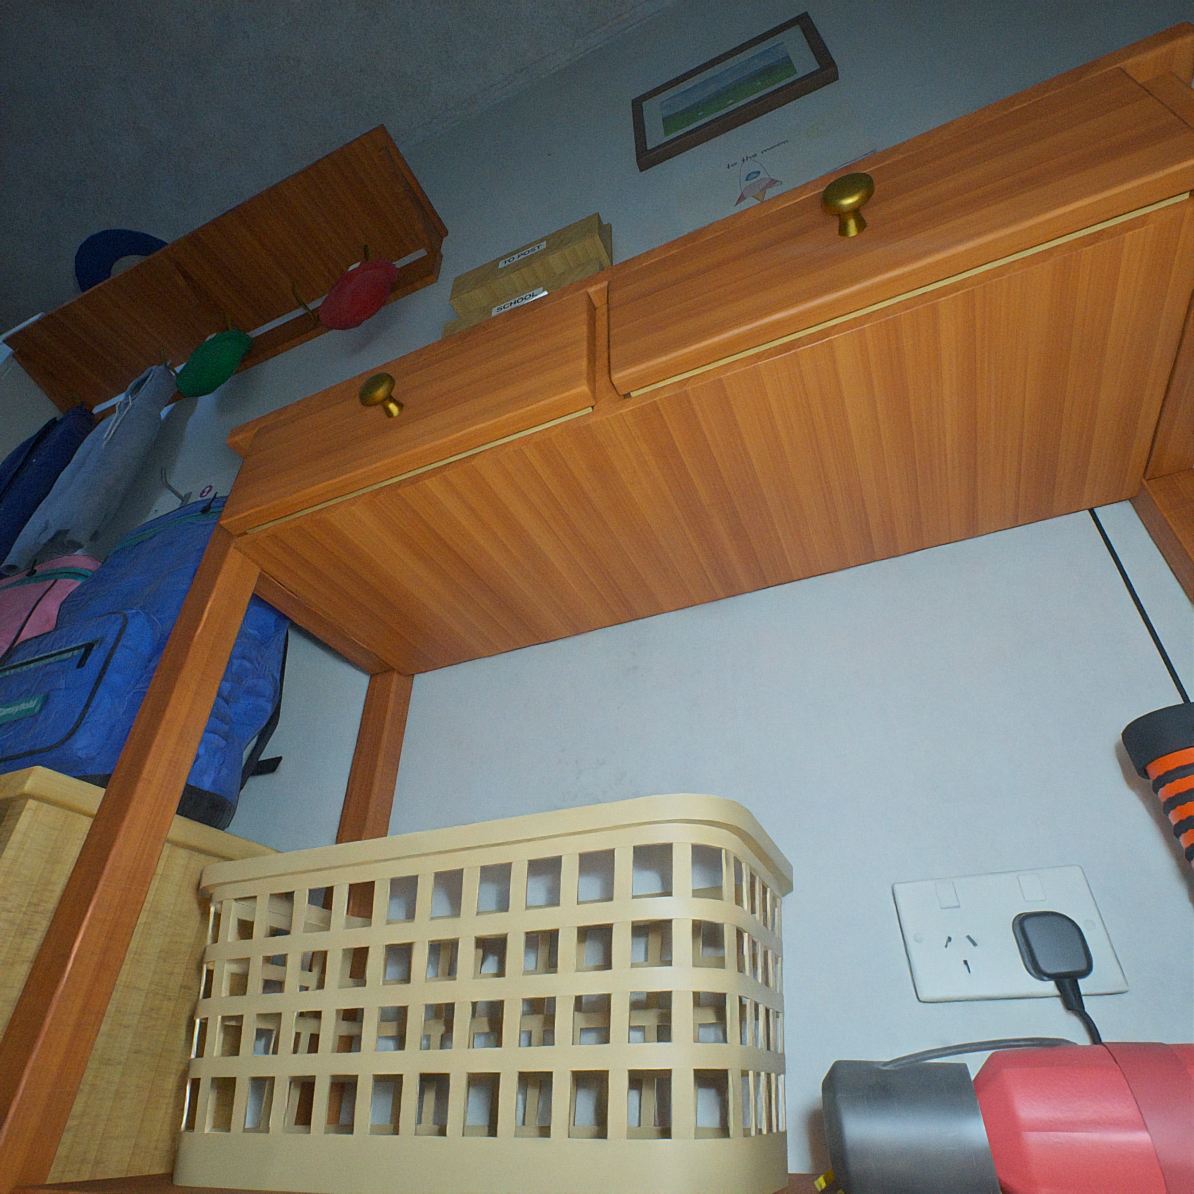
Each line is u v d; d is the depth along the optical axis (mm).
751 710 630
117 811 468
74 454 1529
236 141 1976
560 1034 323
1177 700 500
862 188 424
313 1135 348
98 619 696
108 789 485
